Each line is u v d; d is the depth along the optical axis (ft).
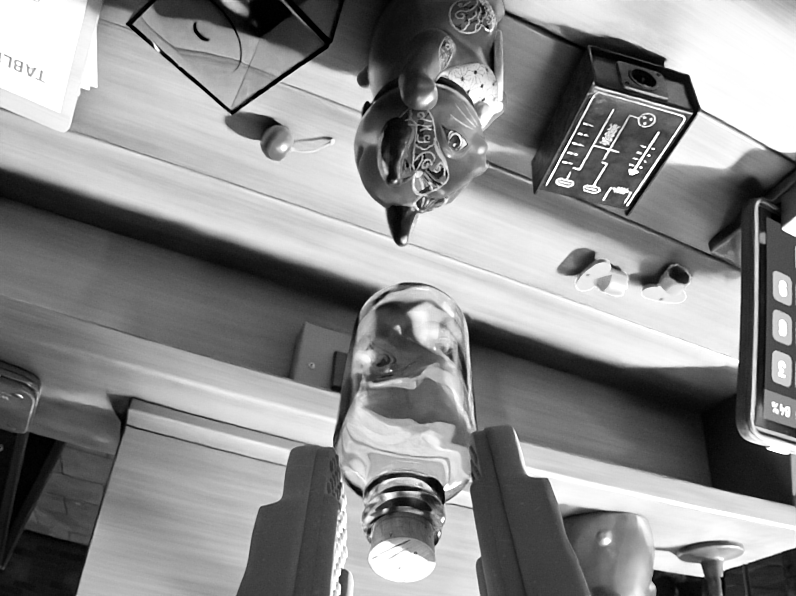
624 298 1.963
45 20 1.273
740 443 2.273
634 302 1.974
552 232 1.758
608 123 1.277
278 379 1.478
